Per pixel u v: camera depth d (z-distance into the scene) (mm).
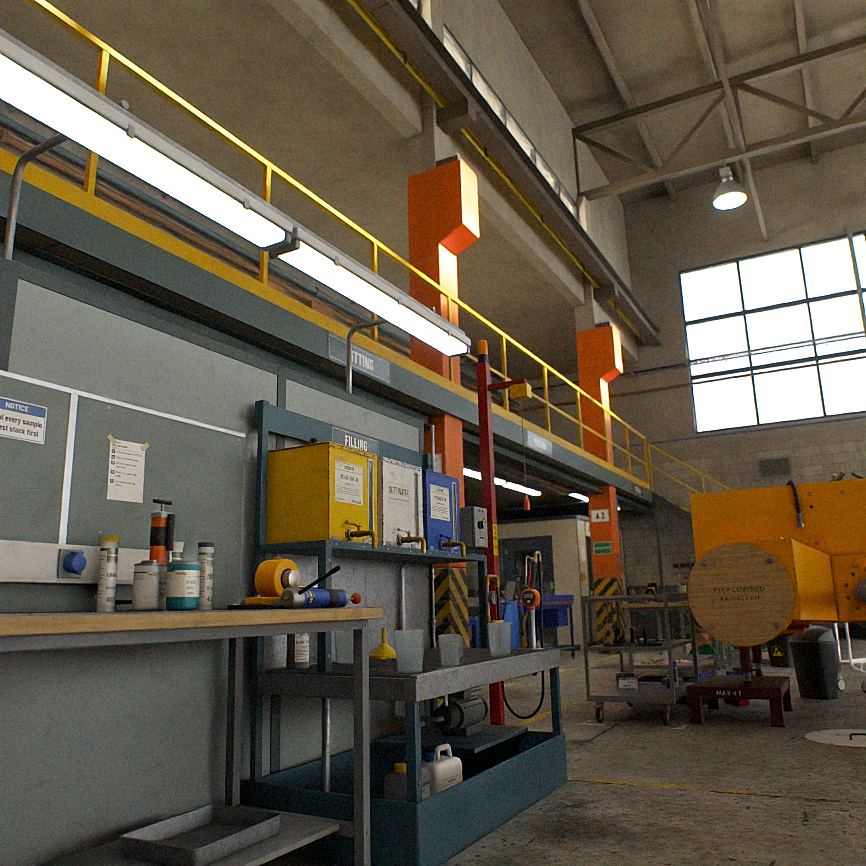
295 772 3097
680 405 16407
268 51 7188
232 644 2860
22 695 2184
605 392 13380
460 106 8438
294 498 3085
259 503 3098
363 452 3253
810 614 4656
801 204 15899
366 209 10187
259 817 2437
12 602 2158
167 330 2875
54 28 6775
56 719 2267
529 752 3346
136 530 2582
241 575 3057
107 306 2640
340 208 10142
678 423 16356
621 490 13509
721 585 4856
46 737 2230
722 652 9163
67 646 1610
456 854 2669
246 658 3018
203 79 7545
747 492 5238
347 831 2468
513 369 17417
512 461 9666
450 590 7295
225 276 5021
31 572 2186
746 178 16594
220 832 2391
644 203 17697
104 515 2476
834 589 4797
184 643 2750
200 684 2789
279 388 3423
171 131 8367
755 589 4750
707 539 5312
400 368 6904
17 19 6643
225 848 2162
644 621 15931
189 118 8153
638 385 16959
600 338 13372
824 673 6219
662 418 16551
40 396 2326
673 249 17137
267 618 2120
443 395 7603
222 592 2898
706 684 5422
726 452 15742
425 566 4240
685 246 17009
